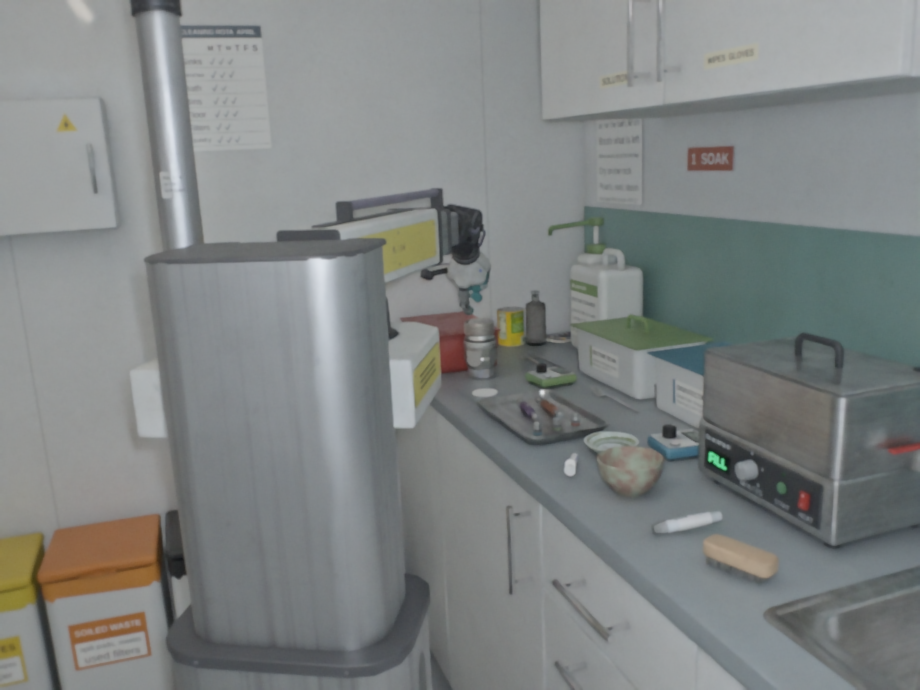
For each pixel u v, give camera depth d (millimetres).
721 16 1234
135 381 998
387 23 2093
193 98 1972
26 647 1816
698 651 957
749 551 999
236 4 1964
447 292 2299
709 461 1266
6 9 1804
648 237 2078
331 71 2071
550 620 1383
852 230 1443
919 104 1286
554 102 1795
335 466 839
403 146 2172
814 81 1073
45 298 1952
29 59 1839
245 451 848
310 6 2022
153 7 944
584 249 2414
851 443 1012
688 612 934
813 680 803
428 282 2274
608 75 1566
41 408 1998
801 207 1561
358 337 826
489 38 2192
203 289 813
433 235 1329
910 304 1344
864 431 1016
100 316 2002
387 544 909
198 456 858
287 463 843
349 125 2113
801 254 1571
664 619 1023
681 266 1956
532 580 1441
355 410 836
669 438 1424
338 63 2073
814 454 1050
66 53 1862
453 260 1681
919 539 1076
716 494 1248
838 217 1476
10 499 2016
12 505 2020
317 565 866
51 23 1840
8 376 1958
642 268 2123
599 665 1220
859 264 1437
